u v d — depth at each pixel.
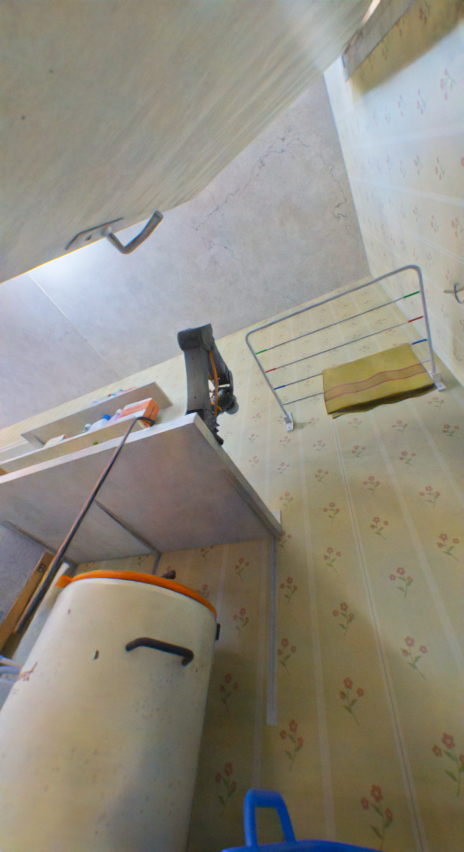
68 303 2.346
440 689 0.538
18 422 3.295
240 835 0.519
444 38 0.524
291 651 0.679
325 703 0.592
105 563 1.141
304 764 0.545
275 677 0.655
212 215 1.871
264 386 1.563
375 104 0.934
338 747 0.542
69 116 0.229
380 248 1.496
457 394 0.987
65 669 0.460
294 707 0.608
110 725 0.418
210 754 0.612
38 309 2.406
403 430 0.979
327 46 0.739
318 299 2.083
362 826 0.471
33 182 0.269
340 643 0.650
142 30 0.210
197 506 0.845
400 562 0.710
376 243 1.545
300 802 0.516
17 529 1.051
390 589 0.681
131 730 0.422
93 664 0.462
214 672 0.716
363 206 1.556
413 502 0.798
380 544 0.759
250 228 1.893
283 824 0.392
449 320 0.927
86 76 0.207
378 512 0.820
